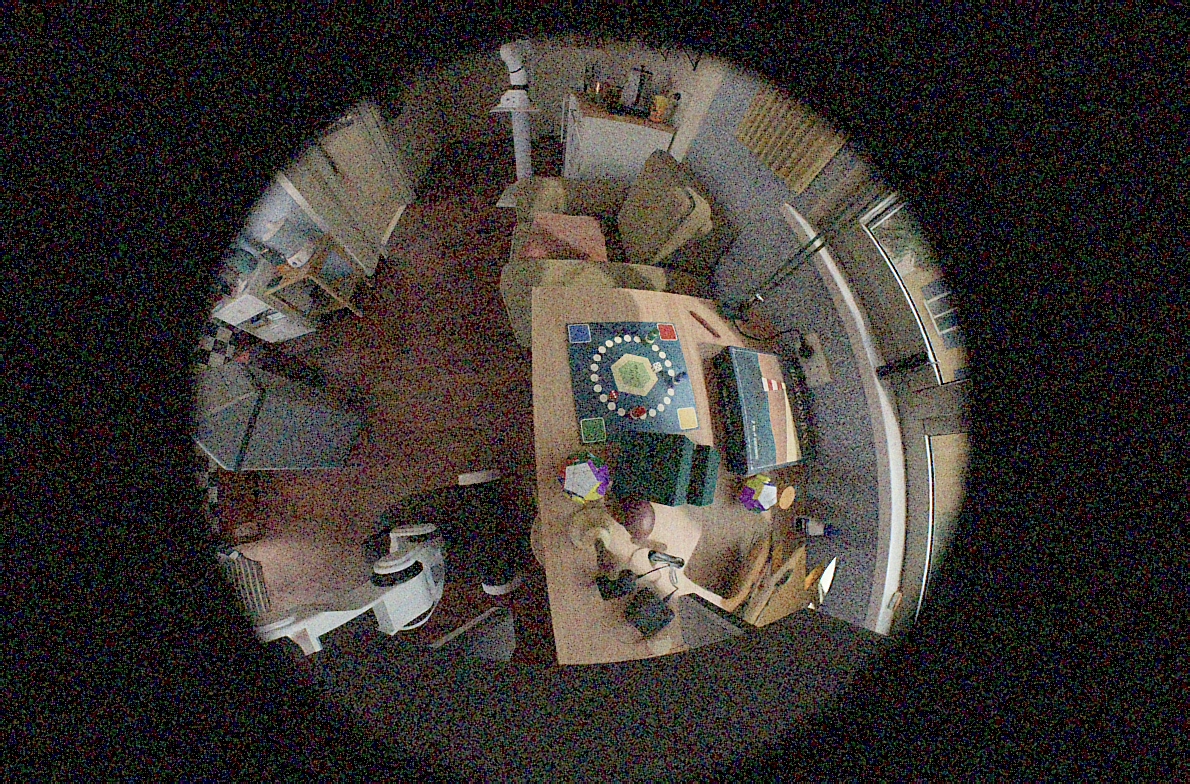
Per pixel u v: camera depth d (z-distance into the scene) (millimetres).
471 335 1171
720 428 425
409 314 1150
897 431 233
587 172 876
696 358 447
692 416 417
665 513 382
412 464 1012
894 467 214
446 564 801
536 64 849
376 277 1145
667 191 510
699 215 484
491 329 1191
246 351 511
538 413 388
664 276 668
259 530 719
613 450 392
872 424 251
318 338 1038
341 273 979
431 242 1266
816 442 418
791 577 240
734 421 391
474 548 814
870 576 226
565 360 411
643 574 330
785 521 409
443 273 1226
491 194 1424
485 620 59
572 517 363
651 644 307
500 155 1590
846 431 336
